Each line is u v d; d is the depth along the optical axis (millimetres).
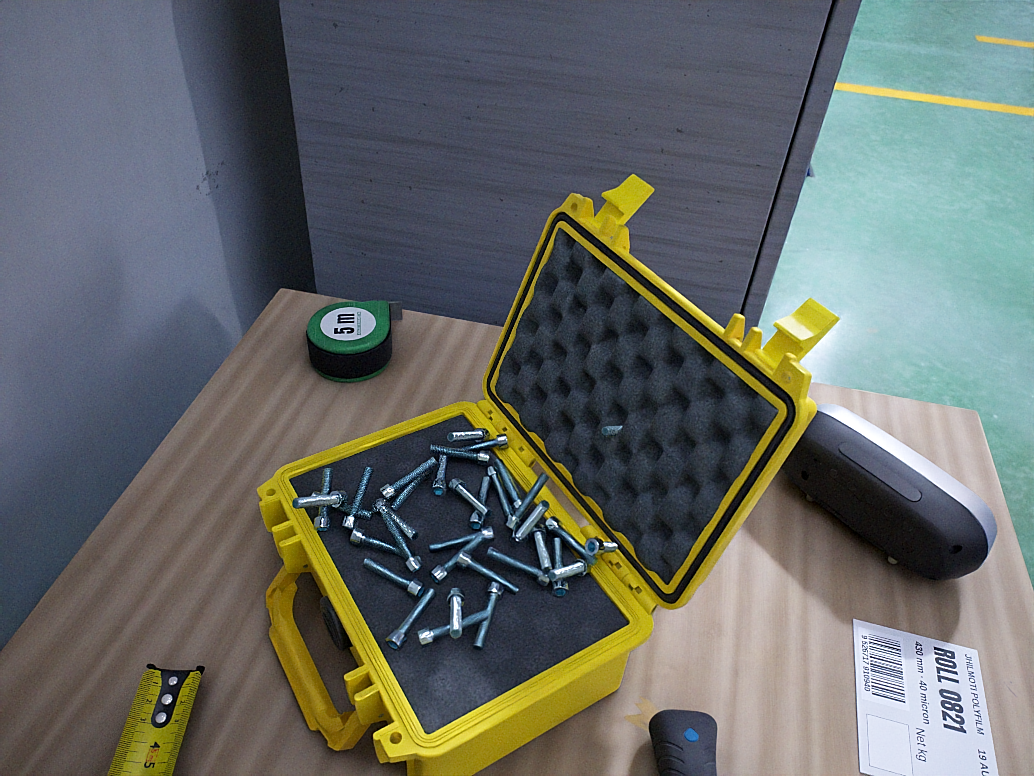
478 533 462
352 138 717
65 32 582
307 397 643
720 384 399
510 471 507
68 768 423
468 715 388
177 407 825
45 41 565
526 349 513
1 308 570
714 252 715
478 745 410
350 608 427
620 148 671
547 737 450
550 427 499
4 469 602
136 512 549
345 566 449
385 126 703
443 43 645
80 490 695
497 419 535
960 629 518
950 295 2445
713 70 616
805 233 2671
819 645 503
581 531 474
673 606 428
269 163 923
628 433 447
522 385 516
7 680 457
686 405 425
